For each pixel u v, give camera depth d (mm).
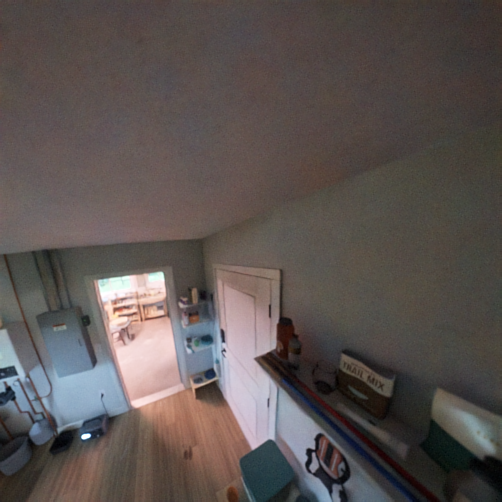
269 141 266
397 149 285
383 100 178
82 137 208
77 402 1674
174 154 283
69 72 124
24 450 1326
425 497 245
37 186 314
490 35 125
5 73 116
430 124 215
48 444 1501
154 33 108
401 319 369
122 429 1695
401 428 364
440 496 251
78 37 103
